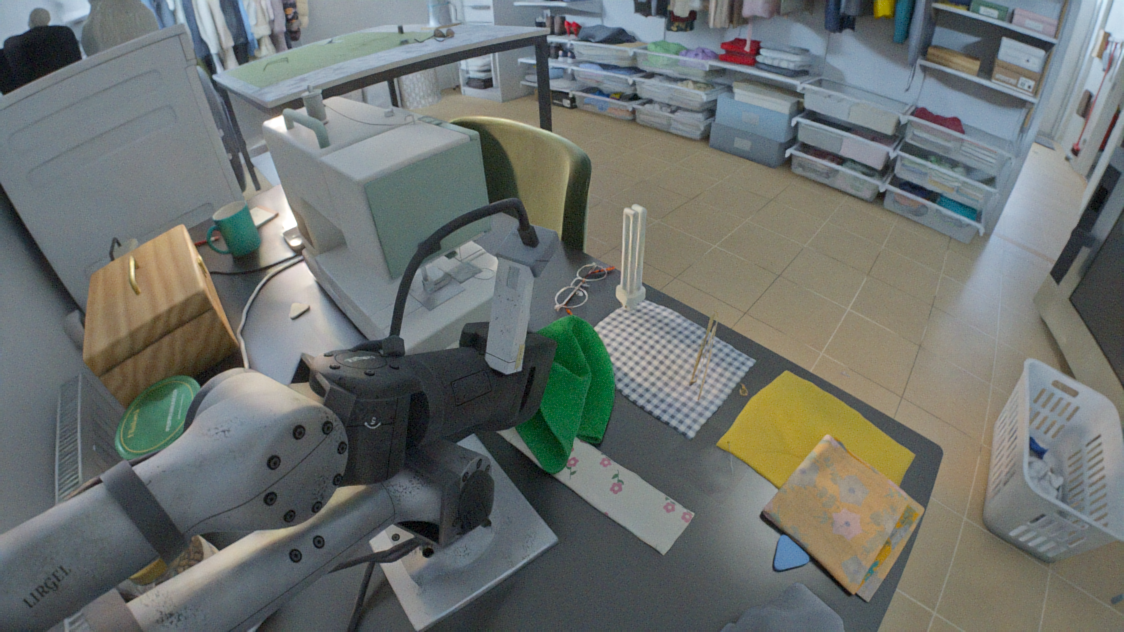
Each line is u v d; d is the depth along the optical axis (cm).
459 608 36.8
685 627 35.1
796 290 182.6
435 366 31.6
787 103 245.0
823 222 224.7
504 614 36.8
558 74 369.0
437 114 386.0
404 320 54.2
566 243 83.3
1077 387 100.6
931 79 203.8
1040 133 417.7
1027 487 81.9
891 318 167.1
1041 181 290.4
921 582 91.1
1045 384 108.6
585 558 40.7
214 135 102.8
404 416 27.3
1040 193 270.3
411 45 185.3
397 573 38.3
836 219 227.3
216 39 242.1
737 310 174.5
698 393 55.1
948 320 164.3
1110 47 260.3
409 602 36.3
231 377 20.5
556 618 36.4
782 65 236.5
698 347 60.9
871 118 213.0
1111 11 273.0
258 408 18.5
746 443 49.1
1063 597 77.0
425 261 46.8
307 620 35.2
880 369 147.3
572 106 372.1
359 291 59.0
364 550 41.1
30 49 60.7
